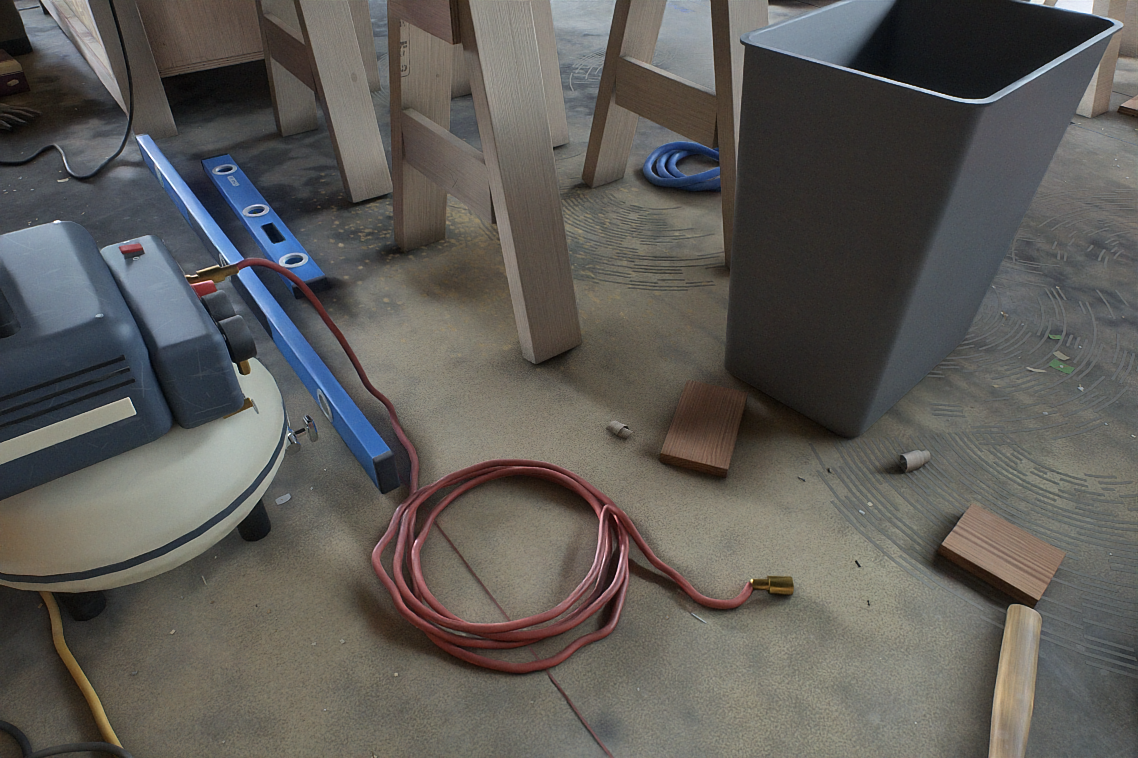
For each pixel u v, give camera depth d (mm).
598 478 1017
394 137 1285
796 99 875
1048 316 1306
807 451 1057
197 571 901
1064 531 954
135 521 755
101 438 729
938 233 854
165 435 800
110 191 1636
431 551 925
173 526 773
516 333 1260
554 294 1163
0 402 659
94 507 742
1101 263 1438
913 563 916
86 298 718
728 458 1022
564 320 1189
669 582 893
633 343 1241
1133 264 1436
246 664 812
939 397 1145
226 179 1627
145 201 1602
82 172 1704
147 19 1740
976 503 988
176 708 775
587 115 1975
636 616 858
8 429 674
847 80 821
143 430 750
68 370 679
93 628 843
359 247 1465
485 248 1466
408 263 1423
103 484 754
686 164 1755
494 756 740
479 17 966
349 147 1543
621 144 1615
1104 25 966
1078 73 928
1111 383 1172
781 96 887
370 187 1591
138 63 1739
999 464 1040
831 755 743
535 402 1131
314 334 1254
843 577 900
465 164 1120
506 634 820
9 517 734
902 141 809
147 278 827
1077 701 786
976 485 1011
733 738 755
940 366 1201
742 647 830
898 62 1160
